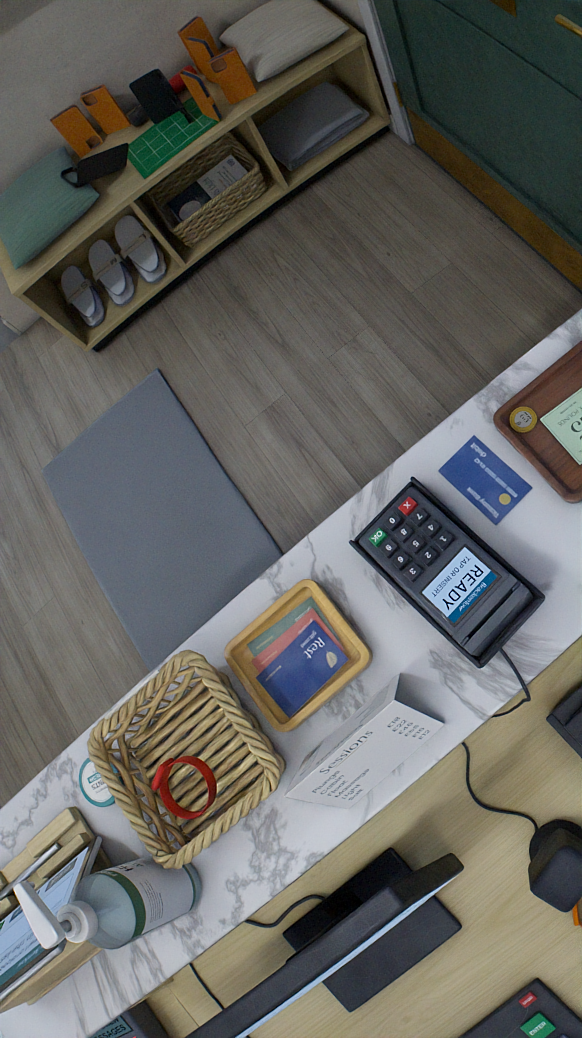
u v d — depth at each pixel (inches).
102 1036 27.38
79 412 76.24
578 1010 31.12
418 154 88.81
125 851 23.11
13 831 23.02
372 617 26.83
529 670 26.12
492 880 33.84
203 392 76.94
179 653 23.90
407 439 74.68
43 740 62.30
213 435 75.02
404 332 79.27
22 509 71.79
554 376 30.04
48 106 63.12
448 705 25.64
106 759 22.72
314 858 23.42
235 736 24.69
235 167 83.61
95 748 22.53
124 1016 27.97
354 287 81.55
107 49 63.87
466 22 57.27
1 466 73.75
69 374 78.13
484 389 30.25
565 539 27.92
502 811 35.07
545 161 65.13
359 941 21.55
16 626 66.75
